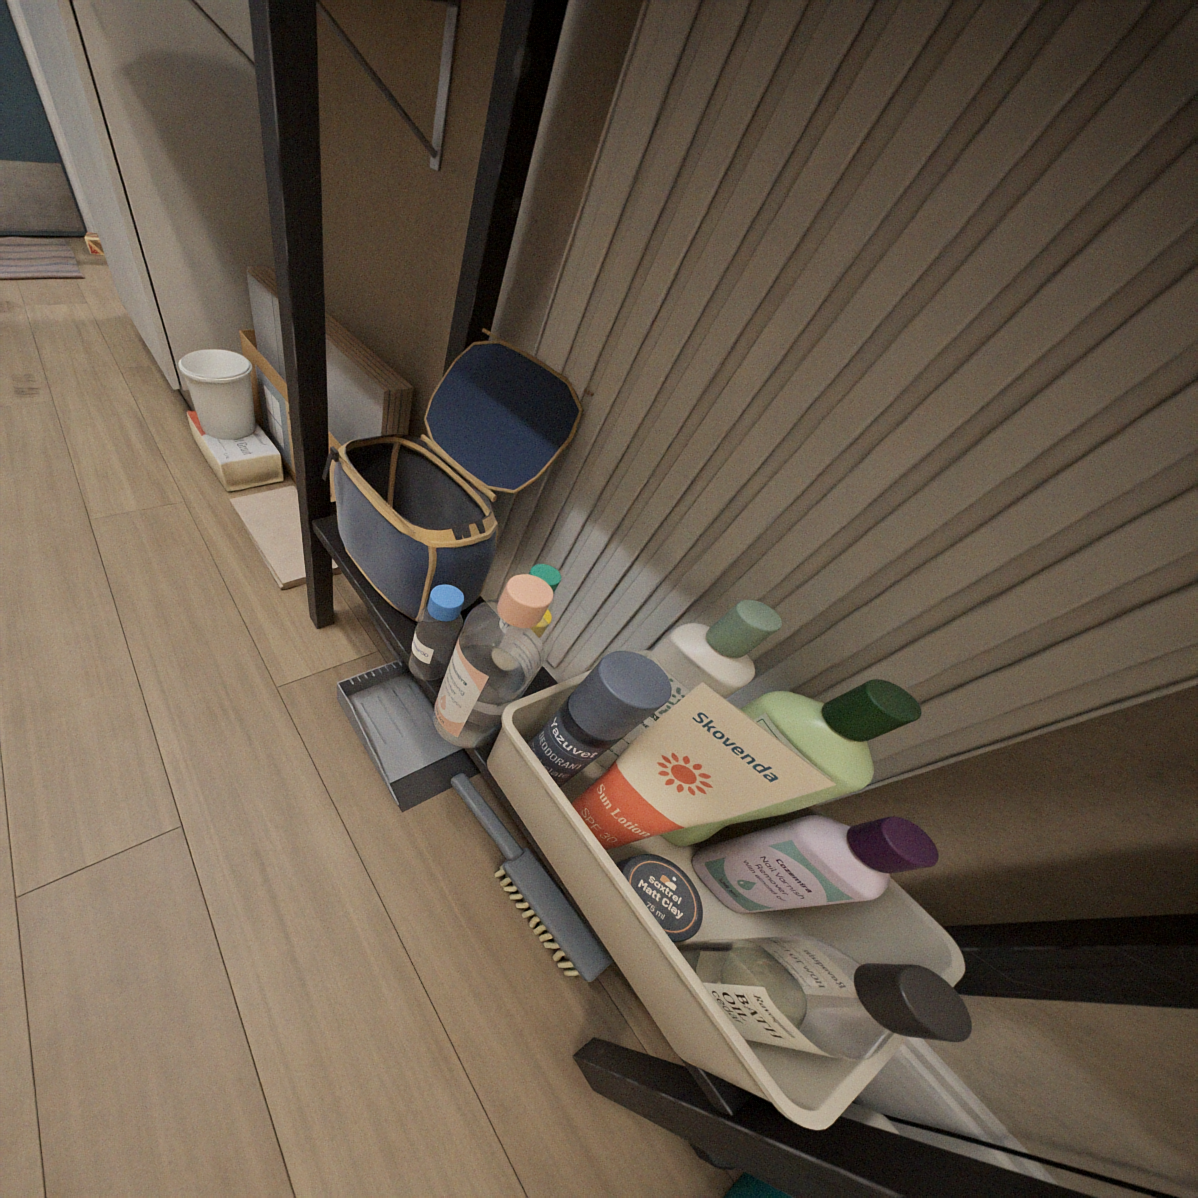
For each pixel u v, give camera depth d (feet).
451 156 1.527
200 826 1.776
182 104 2.282
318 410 1.485
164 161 2.399
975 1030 1.142
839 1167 0.682
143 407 3.589
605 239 1.007
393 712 2.158
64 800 1.782
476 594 1.496
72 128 2.821
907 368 0.702
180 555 2.653
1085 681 0.666
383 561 1.455
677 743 0.804
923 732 0.847
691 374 0.959
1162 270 0.521
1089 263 0.549
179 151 2.396
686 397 0.984
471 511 1.479
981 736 0.791
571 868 1.013
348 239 2.206
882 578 0.826
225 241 2.755
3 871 1.618
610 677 0.798
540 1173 1.311
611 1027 1.532
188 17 2.098
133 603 2.403
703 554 1.078
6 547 2.548
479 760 1.282
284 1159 1.277
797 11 0.668
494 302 1.481
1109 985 0.786
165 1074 1.352
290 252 1.132
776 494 0.908
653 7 0.810
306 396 1.431
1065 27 0.512
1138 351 0.543
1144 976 0.747
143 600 2.423
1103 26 0.495
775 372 0.850
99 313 4.575
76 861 1.660
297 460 1.656
